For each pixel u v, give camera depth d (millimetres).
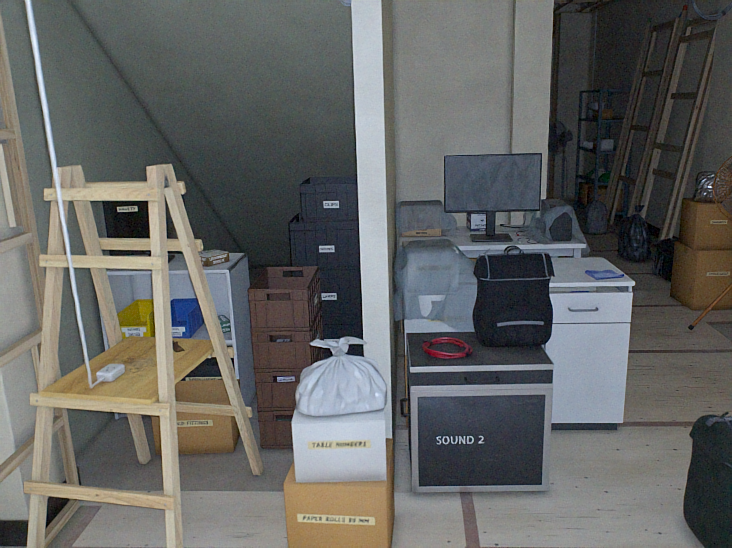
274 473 2754
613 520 2371
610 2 8434
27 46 2611
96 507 2554
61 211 1506
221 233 5294
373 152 2249
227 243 5466
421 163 4320
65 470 2513
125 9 3008
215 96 3655
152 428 3183
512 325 2488
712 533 2126
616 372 2888
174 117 3861
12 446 2240
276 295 3156
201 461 2868
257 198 4898
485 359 2465
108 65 3323
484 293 2517
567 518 2391
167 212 3174
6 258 2213
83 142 3052
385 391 2116
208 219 4954
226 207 5054
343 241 3729
